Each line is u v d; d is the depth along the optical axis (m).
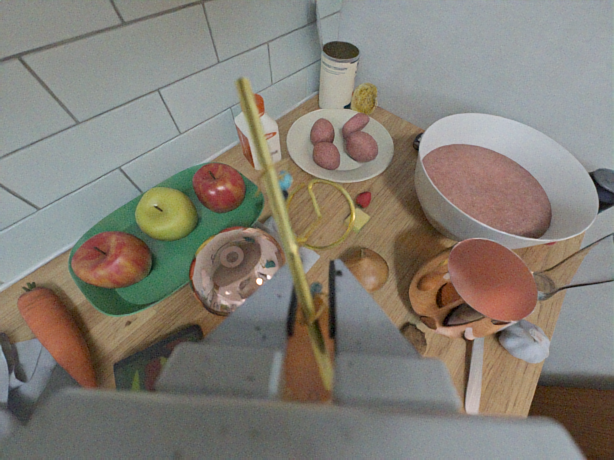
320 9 0.434
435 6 0.382
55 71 0.238
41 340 0.266
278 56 0.426
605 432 0.580
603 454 0.556
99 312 0.306
